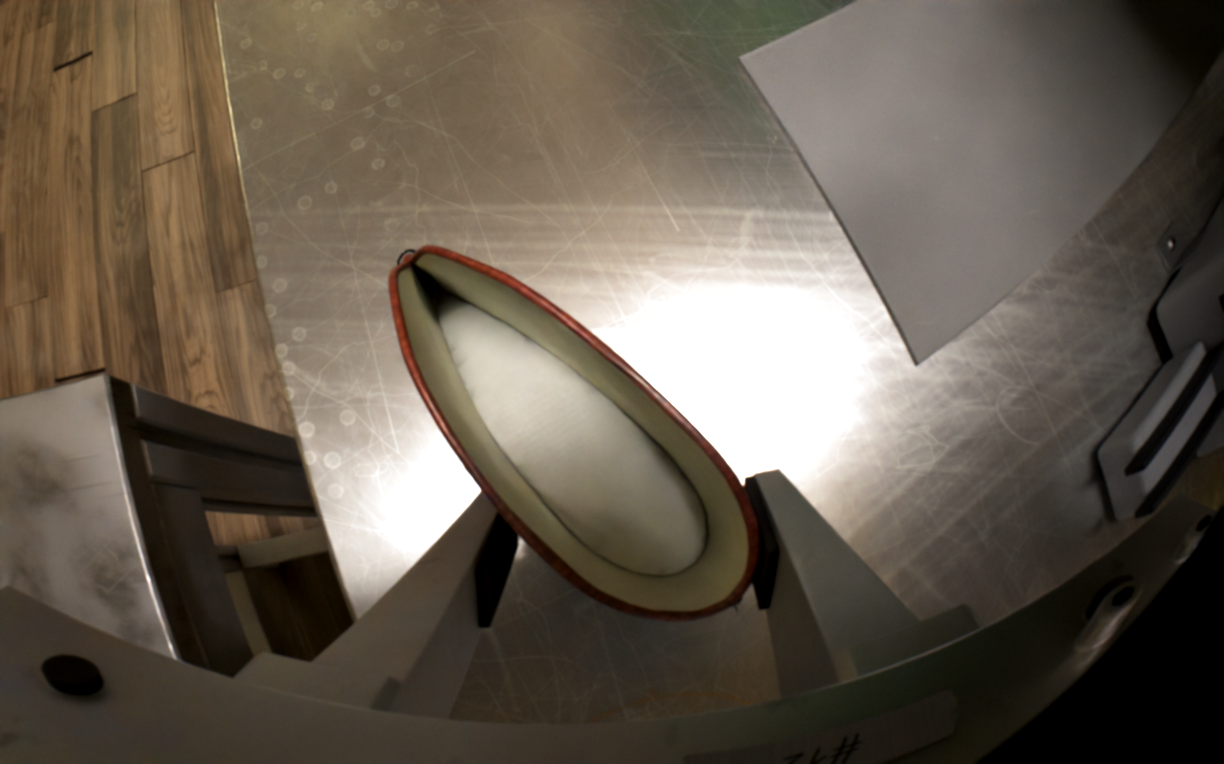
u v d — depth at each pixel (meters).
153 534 0.173
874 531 0.123
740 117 0.222
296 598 0.750
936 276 0.163
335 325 0.210
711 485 0.108
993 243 0.161
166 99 1.449
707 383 0.170
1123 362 0.113
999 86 0.192
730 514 0.099
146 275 1.178
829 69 0.219
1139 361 0.109
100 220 1.281
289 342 0.209
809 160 0.201
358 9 0.296
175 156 1.344
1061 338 0.133
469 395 0.155
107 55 1.587
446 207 0.229
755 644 0.111
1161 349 0.104
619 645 0.123
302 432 0.187
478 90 0.256
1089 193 0.154
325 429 0.187
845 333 0.166
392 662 0.058
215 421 0.264
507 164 0.234
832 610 0.051
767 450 0.151
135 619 0.144
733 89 0.229
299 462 0.324
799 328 0.172
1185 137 0.145
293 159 0.255
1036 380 0.129
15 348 1.117
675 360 0.177
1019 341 0.140
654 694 0.109
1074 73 0.182
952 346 0.150
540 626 0.133
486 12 0.279
